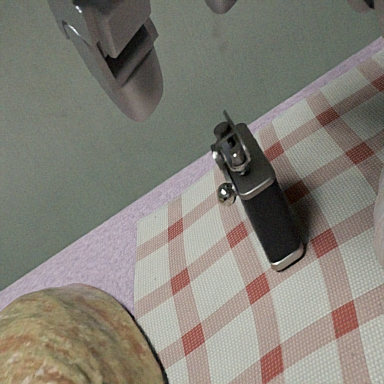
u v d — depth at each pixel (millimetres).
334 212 229
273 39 343
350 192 232
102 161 360
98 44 168
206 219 268
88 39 159
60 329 217
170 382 212
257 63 349
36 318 223
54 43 314
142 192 379
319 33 349
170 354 222
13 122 332
